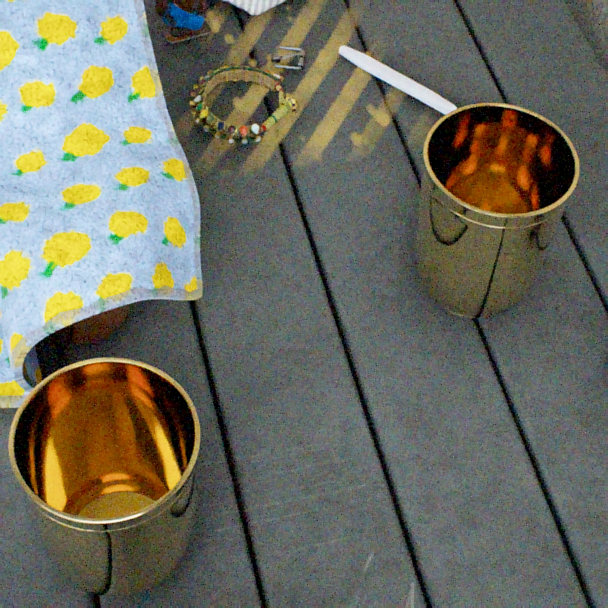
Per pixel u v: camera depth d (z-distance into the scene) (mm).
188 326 673
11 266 572
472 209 598
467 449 631
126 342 664
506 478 622
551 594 583
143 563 531
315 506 608
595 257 714
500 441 635
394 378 657
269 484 615
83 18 608
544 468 627
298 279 696
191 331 671
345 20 835
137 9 623
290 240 713
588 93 800
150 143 626
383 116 778
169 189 610
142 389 545
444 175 672
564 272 706
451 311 680
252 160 751
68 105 610
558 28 840
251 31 823
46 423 541
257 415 639
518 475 623
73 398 545
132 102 628
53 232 577
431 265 656
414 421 641
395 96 791
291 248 709
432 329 678
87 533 497
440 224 625
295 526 601
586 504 614
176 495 501
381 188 741
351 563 590
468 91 797
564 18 846
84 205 588
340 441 631
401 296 691
